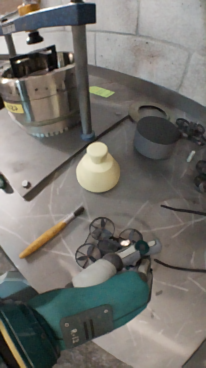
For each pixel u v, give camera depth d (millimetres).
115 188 348
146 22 355
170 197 334
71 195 340
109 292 108
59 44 644
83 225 306
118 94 565
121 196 338
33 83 267
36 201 333
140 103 515
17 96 289
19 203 330
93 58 608
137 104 510
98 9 393
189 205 323
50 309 87
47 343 66
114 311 101
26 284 761
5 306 78
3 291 725
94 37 515
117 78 601
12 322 66
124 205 327
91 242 288
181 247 277
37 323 74
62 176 366
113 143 419
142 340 189
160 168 375
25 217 313
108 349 183
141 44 434
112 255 143
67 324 82
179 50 371
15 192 345
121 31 432
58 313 86
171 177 361
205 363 139
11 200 334
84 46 216
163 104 533
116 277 123
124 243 273
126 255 148
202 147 417
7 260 1053
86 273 124
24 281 771
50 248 281
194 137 419
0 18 671
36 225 305
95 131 427
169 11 282
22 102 303
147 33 387
